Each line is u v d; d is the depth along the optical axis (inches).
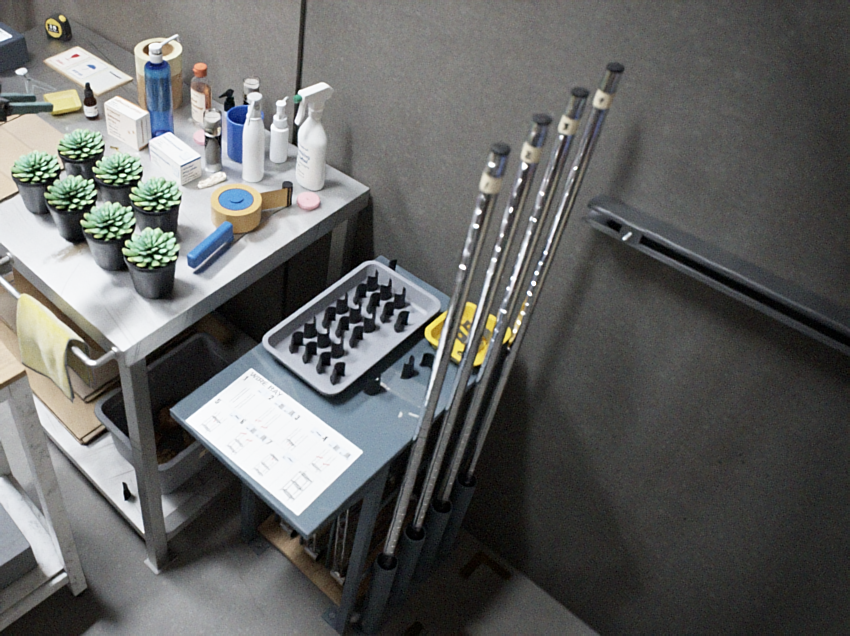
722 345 52.56
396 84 62.35
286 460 56.53
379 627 77.64
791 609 58.80
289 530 81.85
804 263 46.18
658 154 49.47
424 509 67.61
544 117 42.23
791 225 45.69
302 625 78.04
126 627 78.19
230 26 73.72
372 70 63.48
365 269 68.68
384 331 65.01
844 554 53.39
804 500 53.64
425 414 54.65
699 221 49.61
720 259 48.75
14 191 69.85
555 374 64.81
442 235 66.63
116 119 74.18
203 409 59.83
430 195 65.42
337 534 73.89
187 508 81.22
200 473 84.12
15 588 75.07
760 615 61.23
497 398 65.85
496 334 56.95
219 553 83.54
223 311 101.96
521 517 77.19
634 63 47.83
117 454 85.98
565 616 78.24
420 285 68.91
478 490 80.22
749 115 44.50
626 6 46.56
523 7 51.35
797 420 51.22
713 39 43.97
